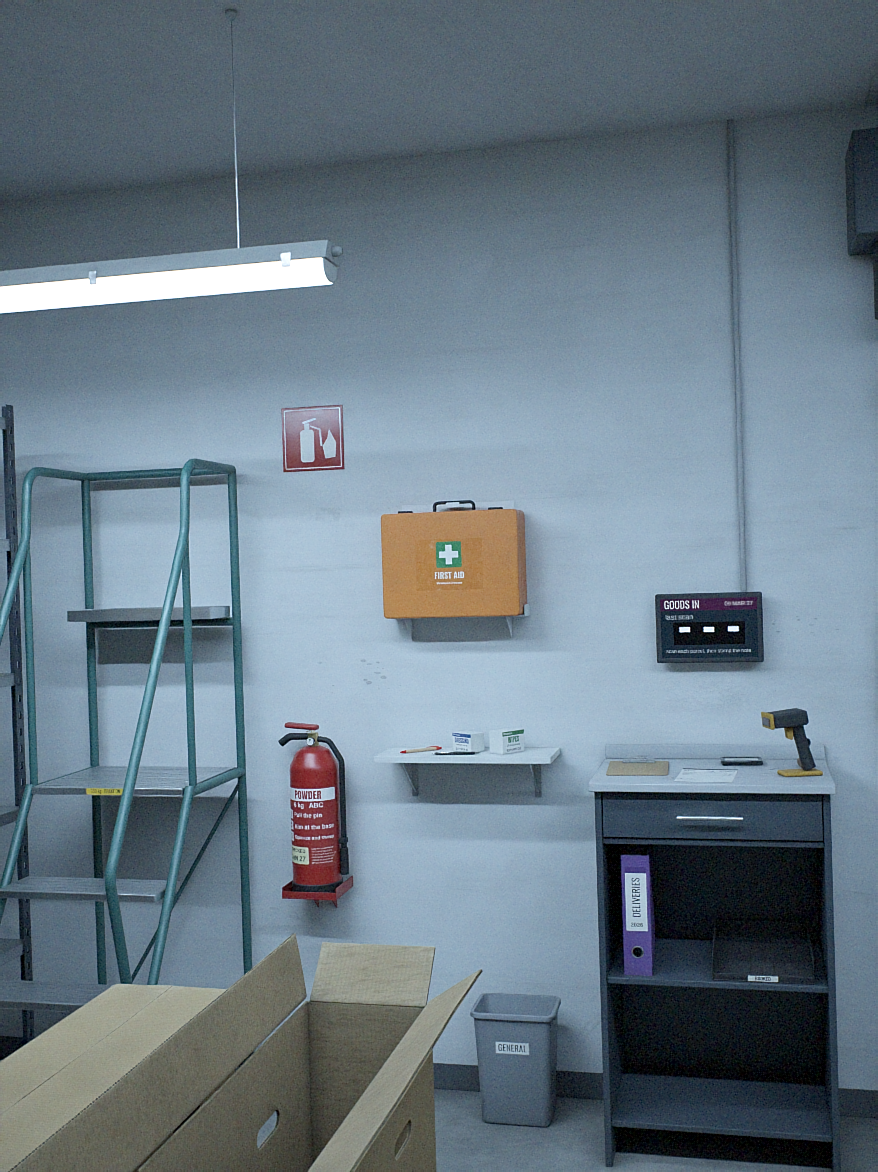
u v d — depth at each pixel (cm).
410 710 391.7
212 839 407.7
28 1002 332.5
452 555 373.0
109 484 414.2
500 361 383.5
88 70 315.6
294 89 332.2
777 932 361.6
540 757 362.3
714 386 368.9
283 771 401.7
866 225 335.7
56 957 421.4
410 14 289.5
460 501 380.5
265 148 377.5
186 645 360.0
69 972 420.4
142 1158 176.5
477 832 387.4
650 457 373.5
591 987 380.0
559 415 379.6
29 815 422.9
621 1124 337.3
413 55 312.6
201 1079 196.8
